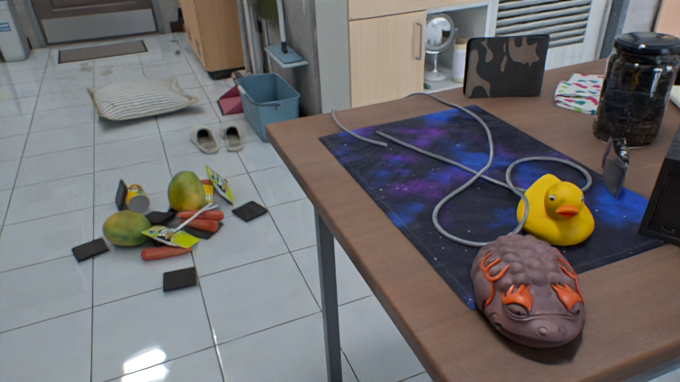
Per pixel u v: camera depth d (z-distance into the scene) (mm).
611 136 613
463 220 543
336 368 1021
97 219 1929
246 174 2182
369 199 588
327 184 621
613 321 417
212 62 3190
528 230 507
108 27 4154
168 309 1503
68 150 2449
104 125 2692
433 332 413
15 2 3858
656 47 601
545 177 547
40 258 1739
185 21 3661
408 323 423
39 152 2441
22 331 1456
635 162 637
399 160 664
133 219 1726
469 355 392
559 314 380
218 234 1815
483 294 408
